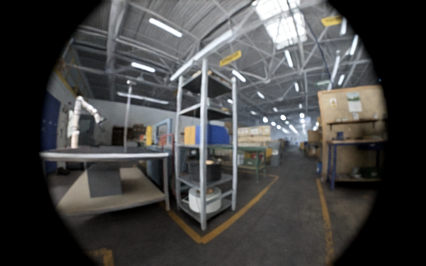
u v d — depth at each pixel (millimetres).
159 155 1176
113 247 499
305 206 1137
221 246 722
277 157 3837
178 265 512
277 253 573
